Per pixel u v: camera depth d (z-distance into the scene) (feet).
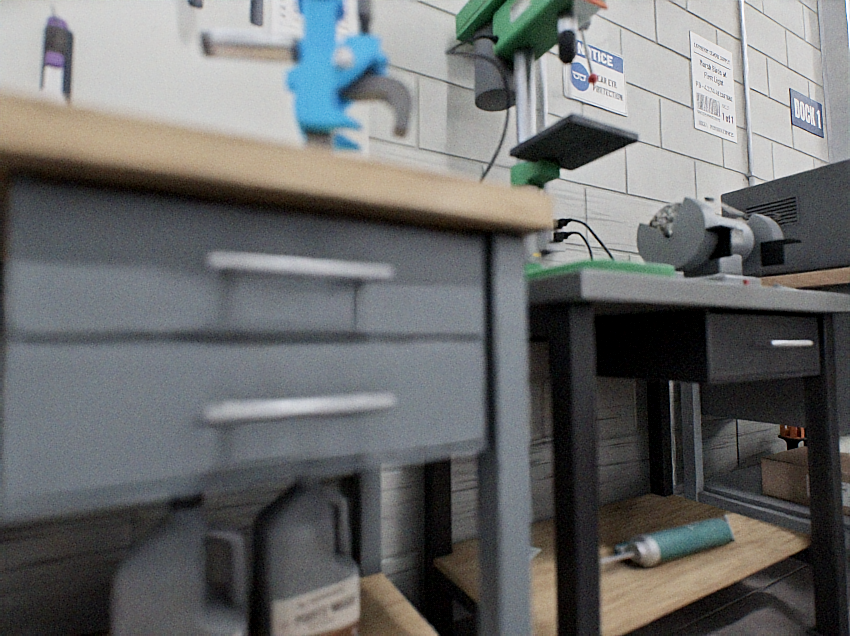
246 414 1.289
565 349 2.320
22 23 2.615
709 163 6.012
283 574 2.236
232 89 3.146
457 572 3.238
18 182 1.189
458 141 4.110
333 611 2.360
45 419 1.189
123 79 2.841
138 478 1.279
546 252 4.501
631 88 5.317
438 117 4.023
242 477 1.412
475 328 1.847
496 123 4.329
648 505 4.519
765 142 6.727
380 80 1.925
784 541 3.657
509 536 1.837
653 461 4.876
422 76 3.987
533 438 4.325
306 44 1.866
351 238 1.619
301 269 1.386
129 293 1.294
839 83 7.708
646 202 5.325
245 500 3.109
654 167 5.431
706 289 2.633
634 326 3.355
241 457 1.408
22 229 1.188
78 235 1.245
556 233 4.313
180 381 1.342
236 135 1.305
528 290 2.503
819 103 7.641
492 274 1.893
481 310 1.866
